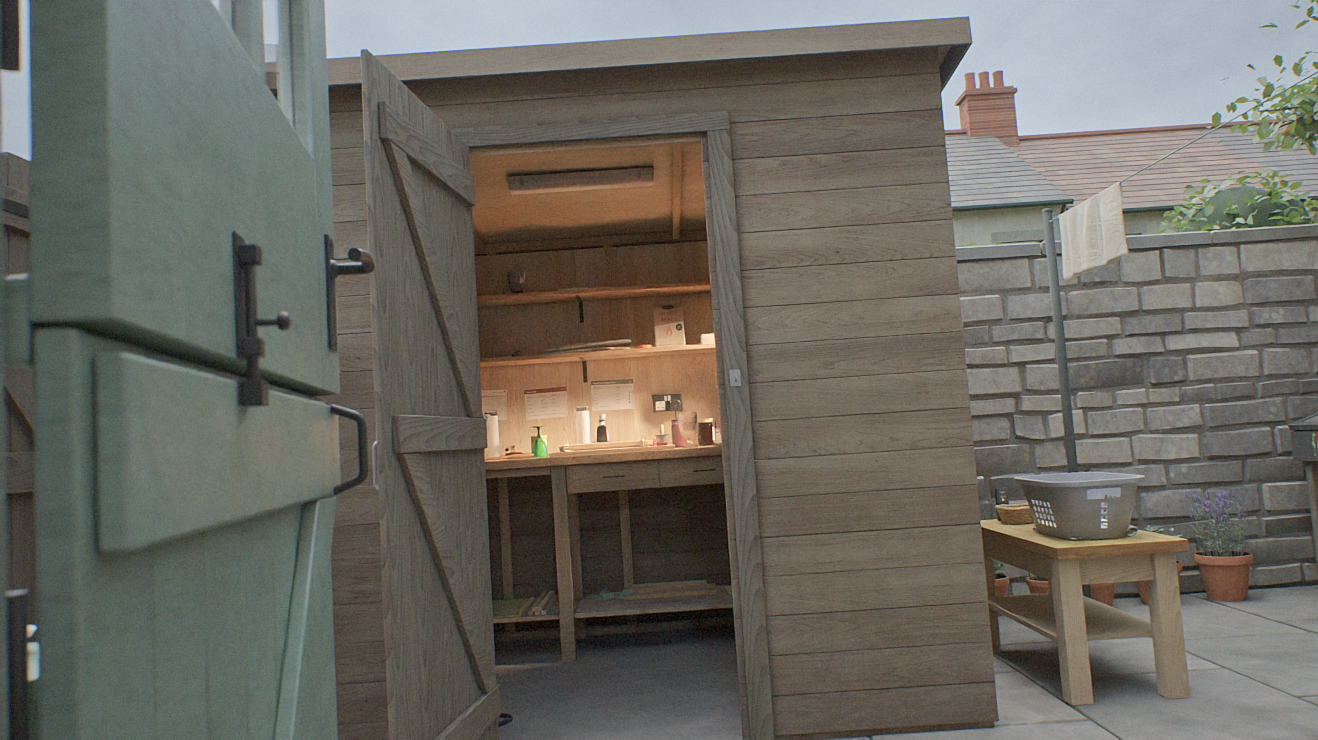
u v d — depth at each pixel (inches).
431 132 101.81
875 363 114.62
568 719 126.13
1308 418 180.06
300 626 40.35
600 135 116.12
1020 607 141.14
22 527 91.95
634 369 184.12
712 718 122.36
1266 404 185.77
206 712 29.13
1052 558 120.82
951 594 112.34
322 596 44.55
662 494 183.27
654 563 182.29
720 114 116.26
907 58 117.59
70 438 21.18
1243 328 187.49
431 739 88.91
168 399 24.89
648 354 180.40
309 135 48.10
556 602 173.44
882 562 112.73
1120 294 187.24
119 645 22.88
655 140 117.40
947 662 111.72
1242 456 185.35
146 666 24.51
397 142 89.39
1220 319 187.12
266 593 37.16
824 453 113.76
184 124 27.47
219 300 30.09
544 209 169.31
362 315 115.34
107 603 22.32
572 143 117.41
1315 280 188.18
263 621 36.49
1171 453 184.99
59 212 21.54
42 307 21.30
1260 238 187.97
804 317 115.12
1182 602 174.89
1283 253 188.00
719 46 113.52
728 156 115.83
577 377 184.05
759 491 113.42
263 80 37.87
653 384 183.87
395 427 84.92
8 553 89.78
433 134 102.42
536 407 183.59
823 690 111.53
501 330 184.85
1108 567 119.79
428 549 91.77
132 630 23.72
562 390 183.83
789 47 113.40
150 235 24.19
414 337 92.23
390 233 88.05
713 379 183.90
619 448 162.04
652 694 135.72
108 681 22.15
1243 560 171.37
